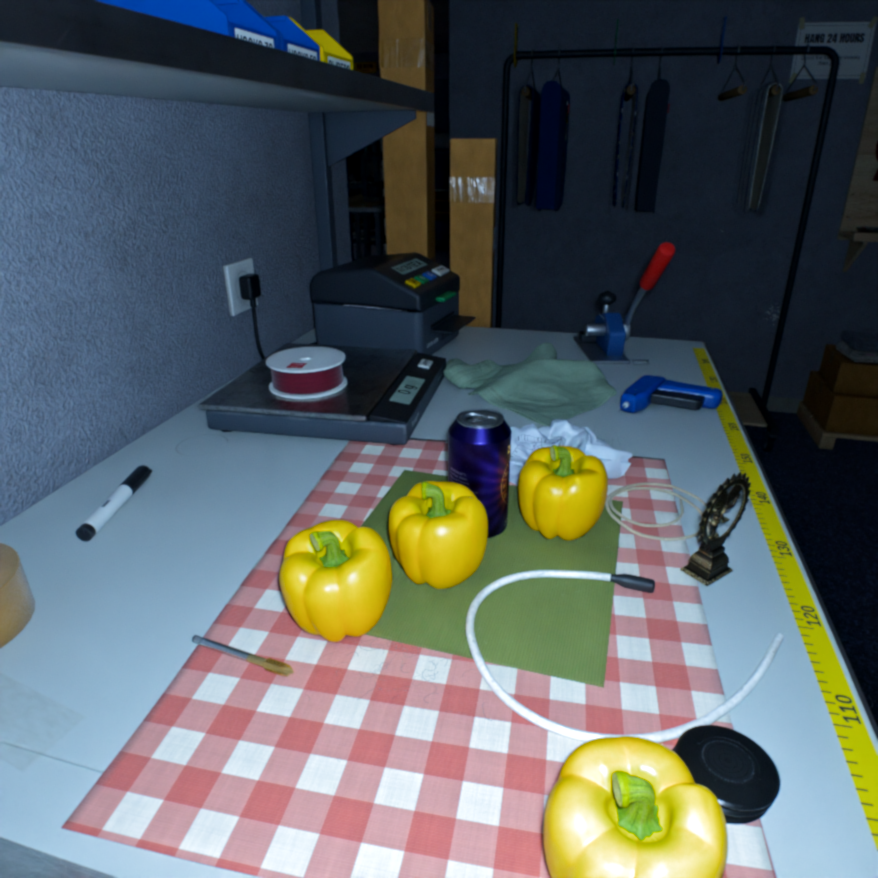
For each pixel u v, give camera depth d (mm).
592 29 2698
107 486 724
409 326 1085
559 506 577
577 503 572
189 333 950
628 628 505
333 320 1139
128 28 429
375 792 376
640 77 2730
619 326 1126
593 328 1142
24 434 681
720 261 2960
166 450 809
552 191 2521
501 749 404
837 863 332
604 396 946
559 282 3190
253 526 646
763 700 437
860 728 412
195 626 511
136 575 572
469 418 613
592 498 575
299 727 420
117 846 345
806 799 368
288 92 764
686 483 722
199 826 355
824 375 2890
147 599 541
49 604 534
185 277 926
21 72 499
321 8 1245
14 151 630
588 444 754
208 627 510
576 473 582
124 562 590
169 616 522
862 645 1679
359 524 647
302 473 750
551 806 299
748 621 511
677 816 283
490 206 1275
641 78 2730
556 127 2421
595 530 629
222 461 780
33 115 646
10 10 341
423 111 1145
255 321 1086
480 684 454
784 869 331
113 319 794
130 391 838
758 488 709
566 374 997
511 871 333
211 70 525
